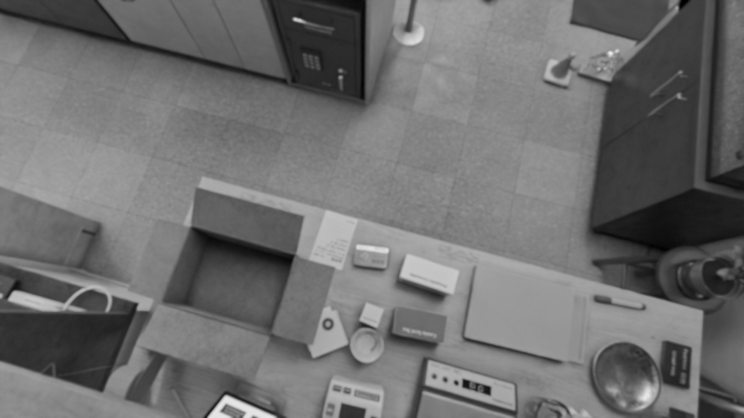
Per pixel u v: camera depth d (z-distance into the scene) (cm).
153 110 221.5
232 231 103.0
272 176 212.3
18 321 73.1
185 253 105.0
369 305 104.3
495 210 208.6
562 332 108.7
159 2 182.1
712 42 151.6
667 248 196.9
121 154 214.8
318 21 169.3
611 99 213.7
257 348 95.5
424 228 205.8
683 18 169.1
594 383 108.5
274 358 109.5
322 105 223.2
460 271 115.9
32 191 209.1
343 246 117.4
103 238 203.1
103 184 210.4
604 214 190.3
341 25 167.8
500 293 111.3
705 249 178.5
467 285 114.9
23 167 212.5
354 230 118.7
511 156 216.3
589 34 236.4
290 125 219.9
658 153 161.9
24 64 228.2
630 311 113.5
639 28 236.9
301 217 99.9
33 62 228.6
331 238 118.0
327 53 189.3
